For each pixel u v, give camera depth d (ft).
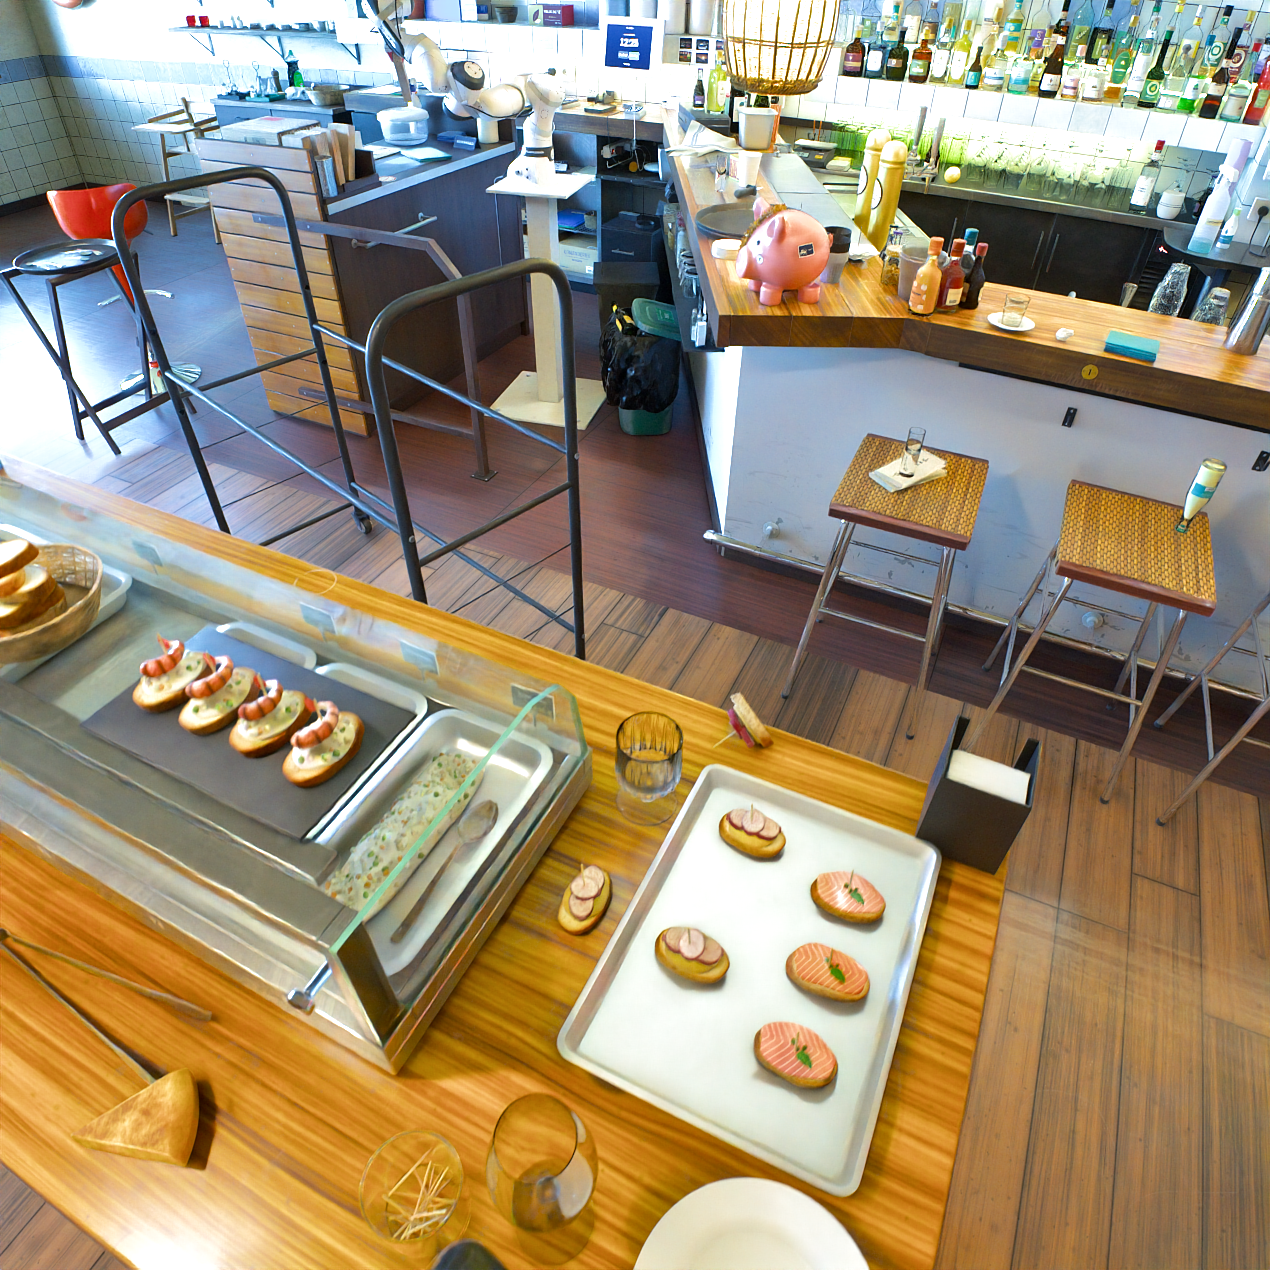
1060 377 6.750
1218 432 6.710
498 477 11.139
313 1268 2.152
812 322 7.029
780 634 8.834
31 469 5.241
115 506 4.922
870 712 7.998
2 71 19.776
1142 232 11.385
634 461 11.517
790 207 9.146
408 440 11.873
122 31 18.927
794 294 7.375
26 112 20.598
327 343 11.071
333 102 16.506
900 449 7.288
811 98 12.471
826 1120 2.461
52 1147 2.344
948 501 6.683
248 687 2.539
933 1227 2.251
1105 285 11.995
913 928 2.898
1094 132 11.161
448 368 13.223
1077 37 11.097
